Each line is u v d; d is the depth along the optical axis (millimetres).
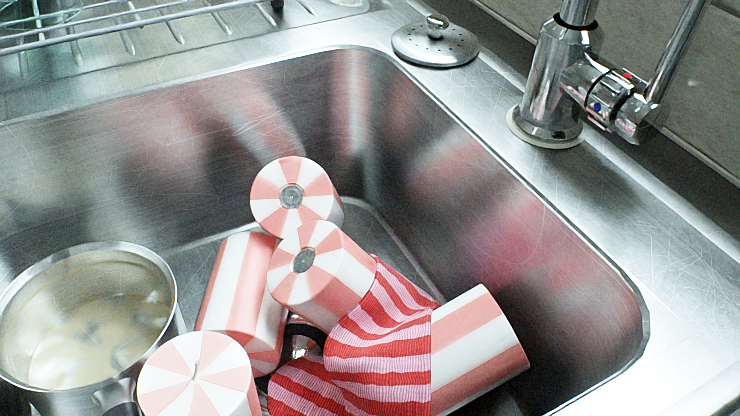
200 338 368
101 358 460
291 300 400
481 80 475
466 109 442
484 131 422
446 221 486
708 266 332
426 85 466
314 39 517
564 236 362
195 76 467
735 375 277
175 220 537
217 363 356
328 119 555
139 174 491
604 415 262
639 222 357
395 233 577
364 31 531
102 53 501
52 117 427
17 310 435
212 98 483
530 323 417
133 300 503
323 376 446
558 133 409
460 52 492
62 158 449
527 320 420
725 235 349
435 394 385
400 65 490
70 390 369
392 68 500
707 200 379
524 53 517
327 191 468
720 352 289
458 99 452
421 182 507
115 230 511
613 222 357
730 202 378
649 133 348
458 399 391
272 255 437
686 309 308
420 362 384
